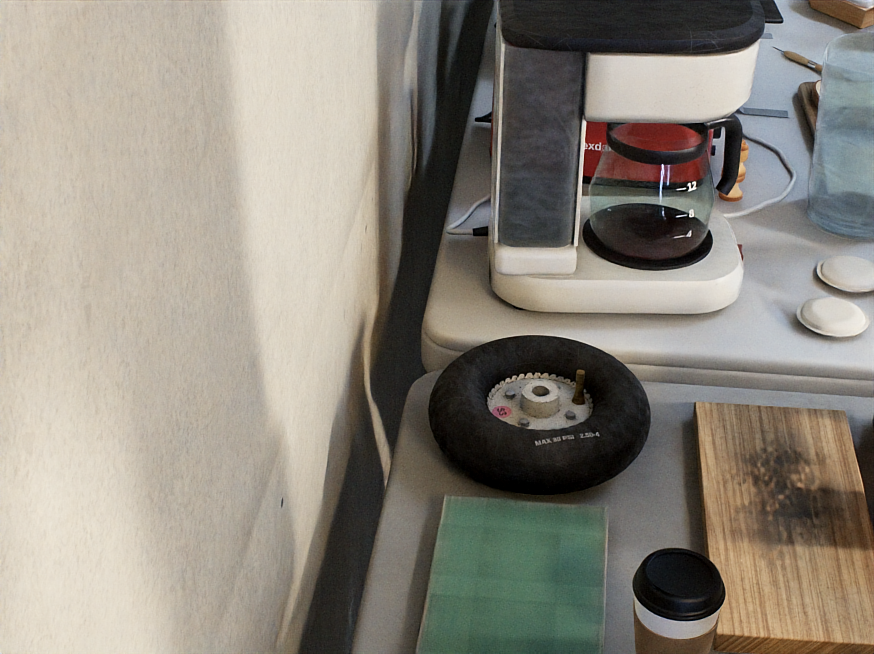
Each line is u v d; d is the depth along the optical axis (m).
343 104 1.265
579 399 1.355
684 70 1.399
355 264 1.397
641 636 1.077
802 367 1.493
